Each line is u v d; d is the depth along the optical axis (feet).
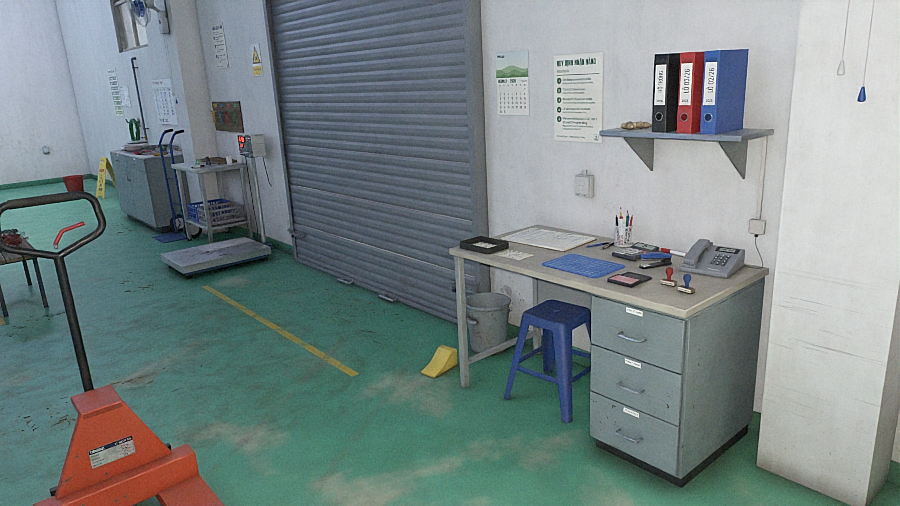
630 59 9.283
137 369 12.102
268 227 20.605
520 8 10.646
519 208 11.688
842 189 6.782
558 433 9.231
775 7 7.645
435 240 13.503
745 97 8.146
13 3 35.765
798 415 7.687
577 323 9.627
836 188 6.824
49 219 27.281
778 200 8.111
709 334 7.569
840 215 6.852
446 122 12.485
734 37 8.088
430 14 12.245
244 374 11.653
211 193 22.703
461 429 9.469
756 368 8.692
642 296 7.550
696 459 7.956
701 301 7.294
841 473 7.444
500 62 11.239
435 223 13.391
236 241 19.816
